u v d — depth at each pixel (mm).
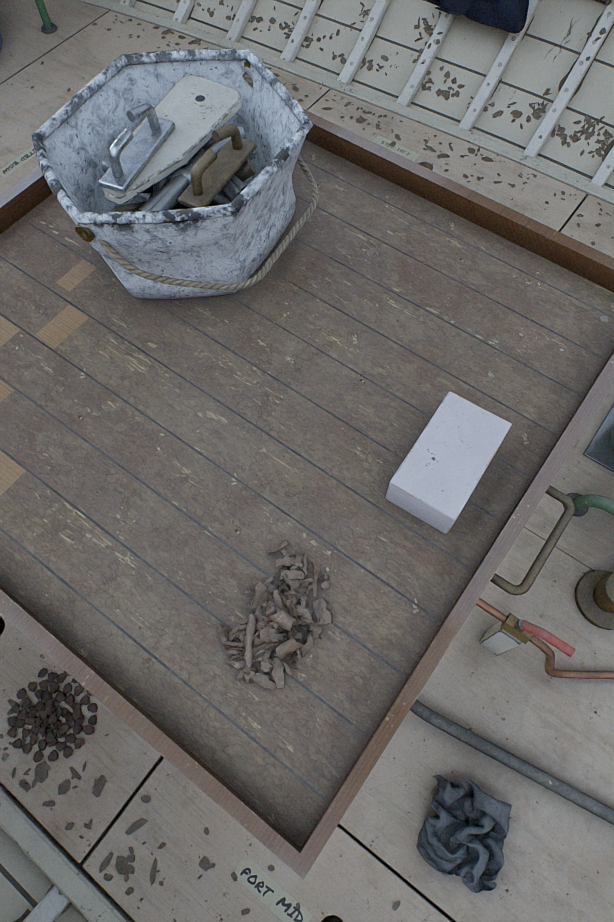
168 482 656
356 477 658
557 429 682
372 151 832
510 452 670
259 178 626
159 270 699
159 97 773
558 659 787
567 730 751
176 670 574
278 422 687
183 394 704
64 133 701
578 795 704
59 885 684
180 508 643
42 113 1251
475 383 708
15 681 778
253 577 611
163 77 757
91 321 749
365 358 724
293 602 588
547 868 690
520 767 717
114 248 644
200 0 1391
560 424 685
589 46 1141
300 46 1335
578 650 792
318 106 1257
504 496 648
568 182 1160
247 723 554
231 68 752
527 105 1213
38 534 632
